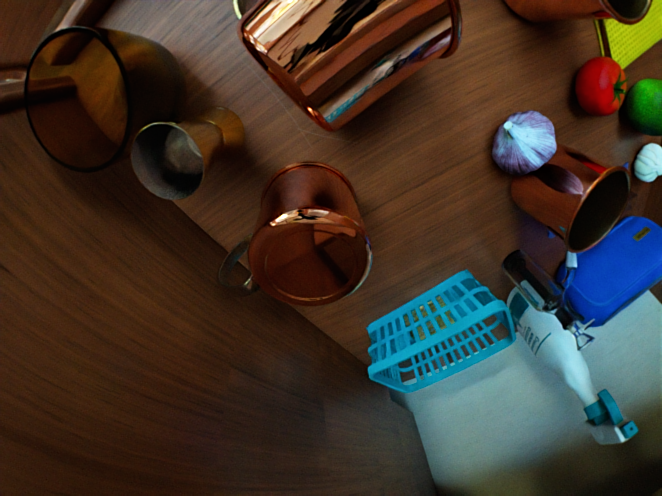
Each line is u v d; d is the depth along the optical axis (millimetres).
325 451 213
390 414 424
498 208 245
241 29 82
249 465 137
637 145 195
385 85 107
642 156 193
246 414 162
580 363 235
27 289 71
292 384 230
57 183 101
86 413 74
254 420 165
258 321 235
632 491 176
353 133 183
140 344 119
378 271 285
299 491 156
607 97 125
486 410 459
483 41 139
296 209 129
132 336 117
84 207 117
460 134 189
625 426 141
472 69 154
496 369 492
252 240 137
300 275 155
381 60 90
